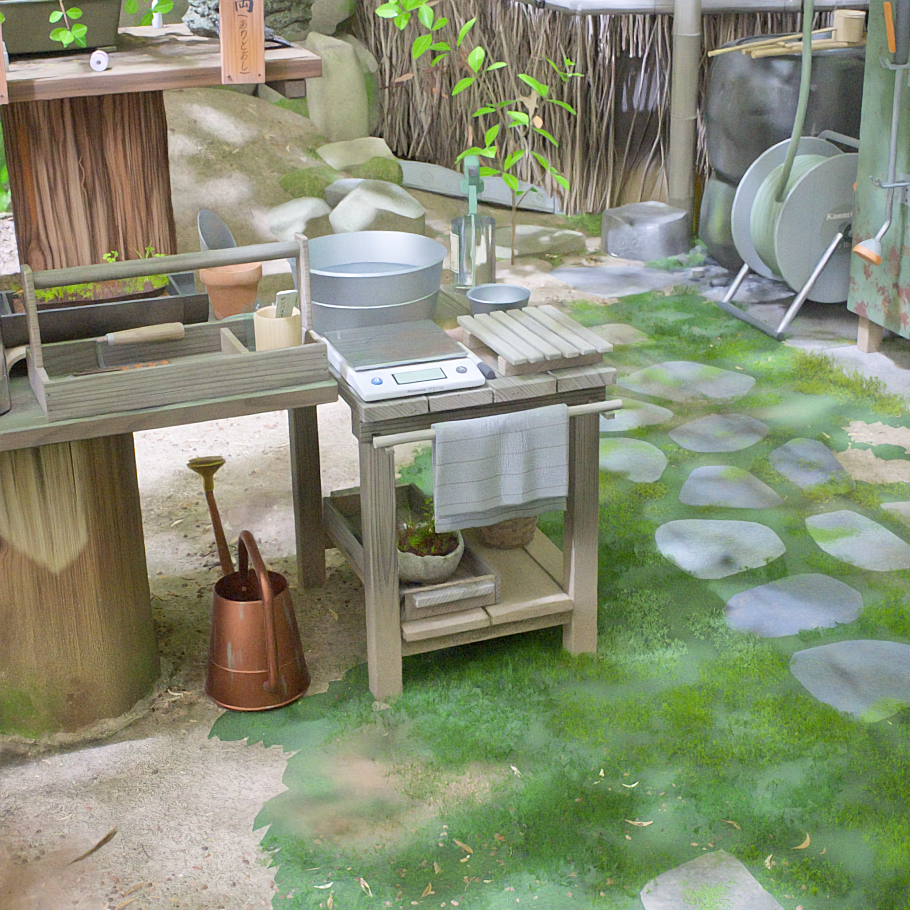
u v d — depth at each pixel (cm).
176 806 214.9
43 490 216.5
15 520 217.2
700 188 464.4
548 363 228.6
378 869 201.3
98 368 217.9
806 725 229.1
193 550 285.2
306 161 460.0
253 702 234.7
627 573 273.4
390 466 225.2
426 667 246.3
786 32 467.1
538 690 239.6
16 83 320.5
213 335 222.9
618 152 490.2
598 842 205.6
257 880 200.3
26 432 202.3
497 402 224.0
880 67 346.9
